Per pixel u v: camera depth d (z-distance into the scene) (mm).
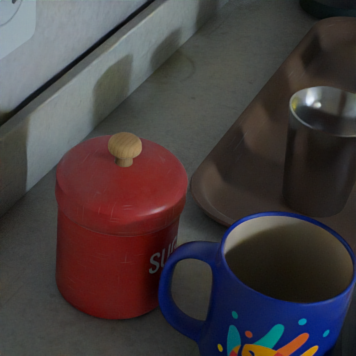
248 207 716
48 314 605
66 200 563
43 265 642
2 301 610
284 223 560
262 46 941
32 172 701
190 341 600
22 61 663
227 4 1011
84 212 555
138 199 555
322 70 906
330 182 687
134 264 579
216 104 840
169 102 834
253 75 890
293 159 692
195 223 698
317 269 568
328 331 517
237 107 840
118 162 572
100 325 602
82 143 596
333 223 711
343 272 544
